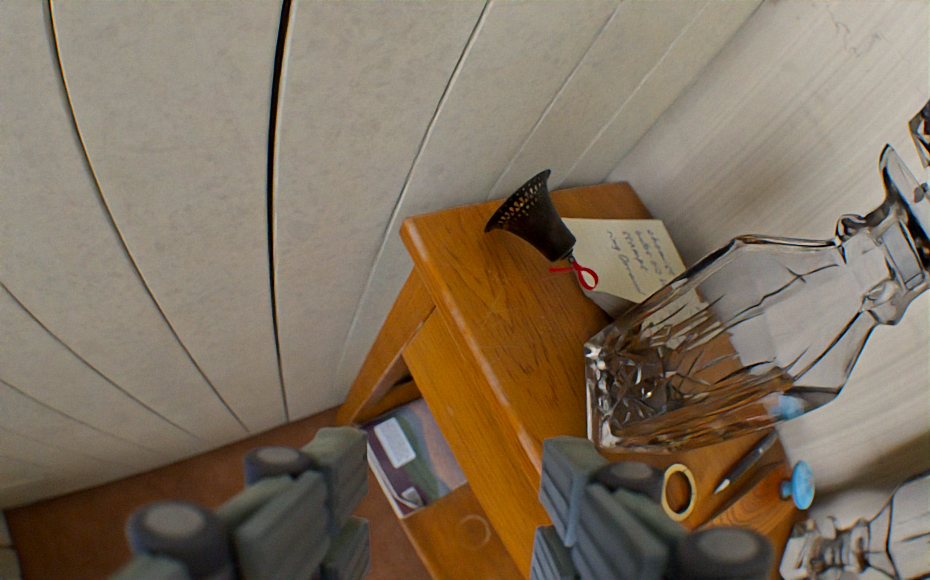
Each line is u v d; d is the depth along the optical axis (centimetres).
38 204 10.7
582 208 34.1
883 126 18.2
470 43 18.3
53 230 12.4
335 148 20.6
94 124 10.4
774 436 28.3
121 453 44.4
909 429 18.8
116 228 15.7
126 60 9.4
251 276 26.8
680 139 36.0
